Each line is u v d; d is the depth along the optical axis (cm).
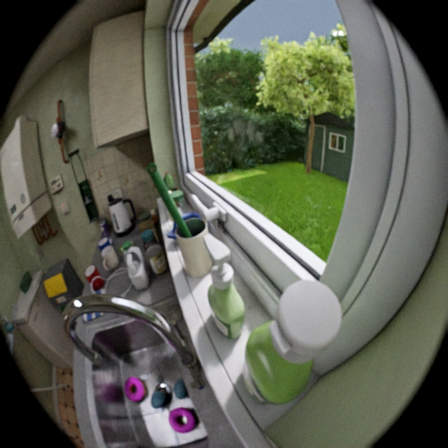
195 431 25.0
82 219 88.3
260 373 8.2
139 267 54.4
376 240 7.2
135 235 91.3
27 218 35.7
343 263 11.8
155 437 19.5
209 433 17.3
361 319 8.5
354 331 9.2
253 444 8.0
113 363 38.4
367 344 7.7
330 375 11.2
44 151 46.4
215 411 22.7
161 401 31.0
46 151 48.0
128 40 33.8
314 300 5.6
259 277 26.5
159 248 61.4
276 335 5.2
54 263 77.6
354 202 9.6
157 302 51.3
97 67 32.6
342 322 10.8
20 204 28.0
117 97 47.4
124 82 45.7
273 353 6.6
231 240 35.7
